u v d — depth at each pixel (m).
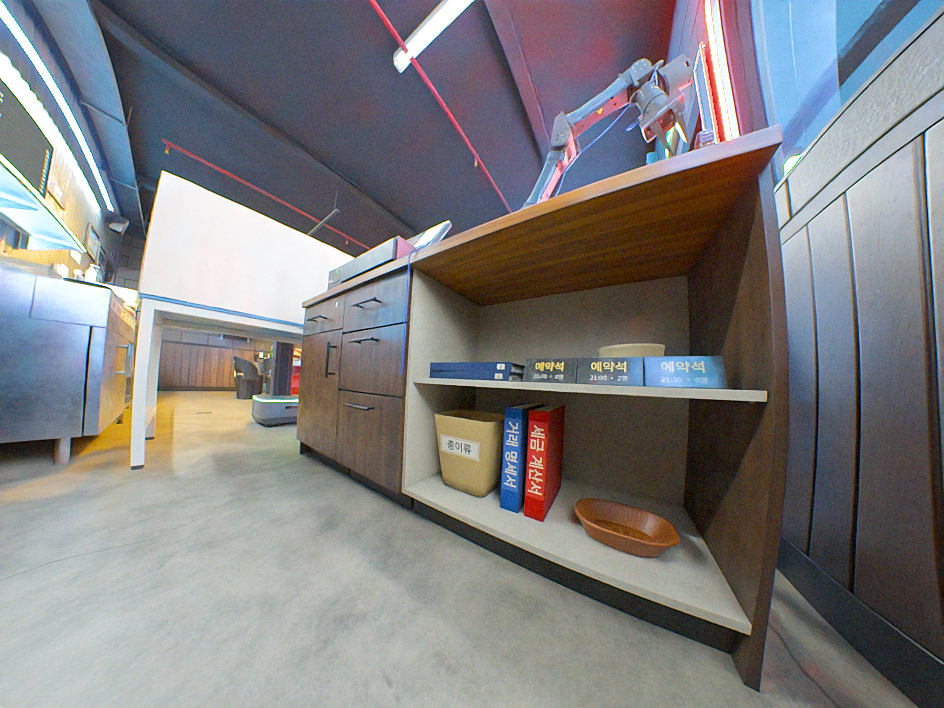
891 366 0.298
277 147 2.123
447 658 0.344
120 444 1.107
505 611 0.435
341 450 0.965
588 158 2.160
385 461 0.786
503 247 0.630
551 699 0.287
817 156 0.408
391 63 1.483
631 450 0.760
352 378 0.942
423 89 1.655
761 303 0.332
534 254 0.656
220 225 1.075
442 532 0.687
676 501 0.676
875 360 0.320
